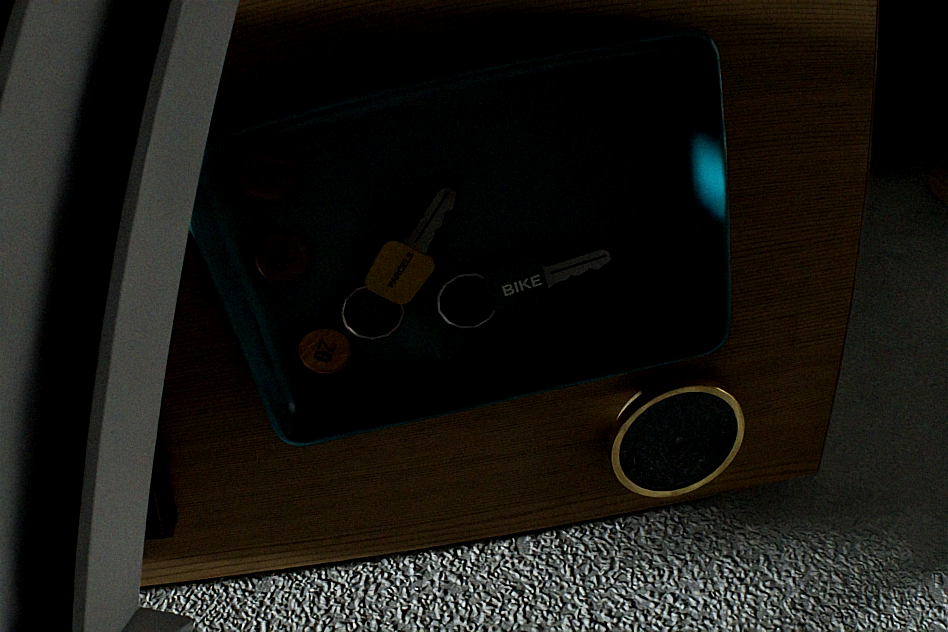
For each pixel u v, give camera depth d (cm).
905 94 61.5
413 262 30.3
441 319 32.5
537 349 33.5
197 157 5.9
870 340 50.5
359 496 38.6
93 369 6.0
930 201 66.0
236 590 42.9
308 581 42.6
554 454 37.7
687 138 27.9
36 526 5.2
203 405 34.7
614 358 32.7
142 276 5.0
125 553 5.7
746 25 25.4
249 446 36.3
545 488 39.0
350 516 39.4
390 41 25.7
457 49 26.0
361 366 33.7
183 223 5.9
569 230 30.3
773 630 34.6
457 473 38.0
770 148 28.5
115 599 5.6
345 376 33.9
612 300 32.3
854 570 36.0
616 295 32.2
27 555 5.0
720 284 30.2
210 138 25.3
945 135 79.4
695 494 40.1
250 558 40.9
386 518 39.6
